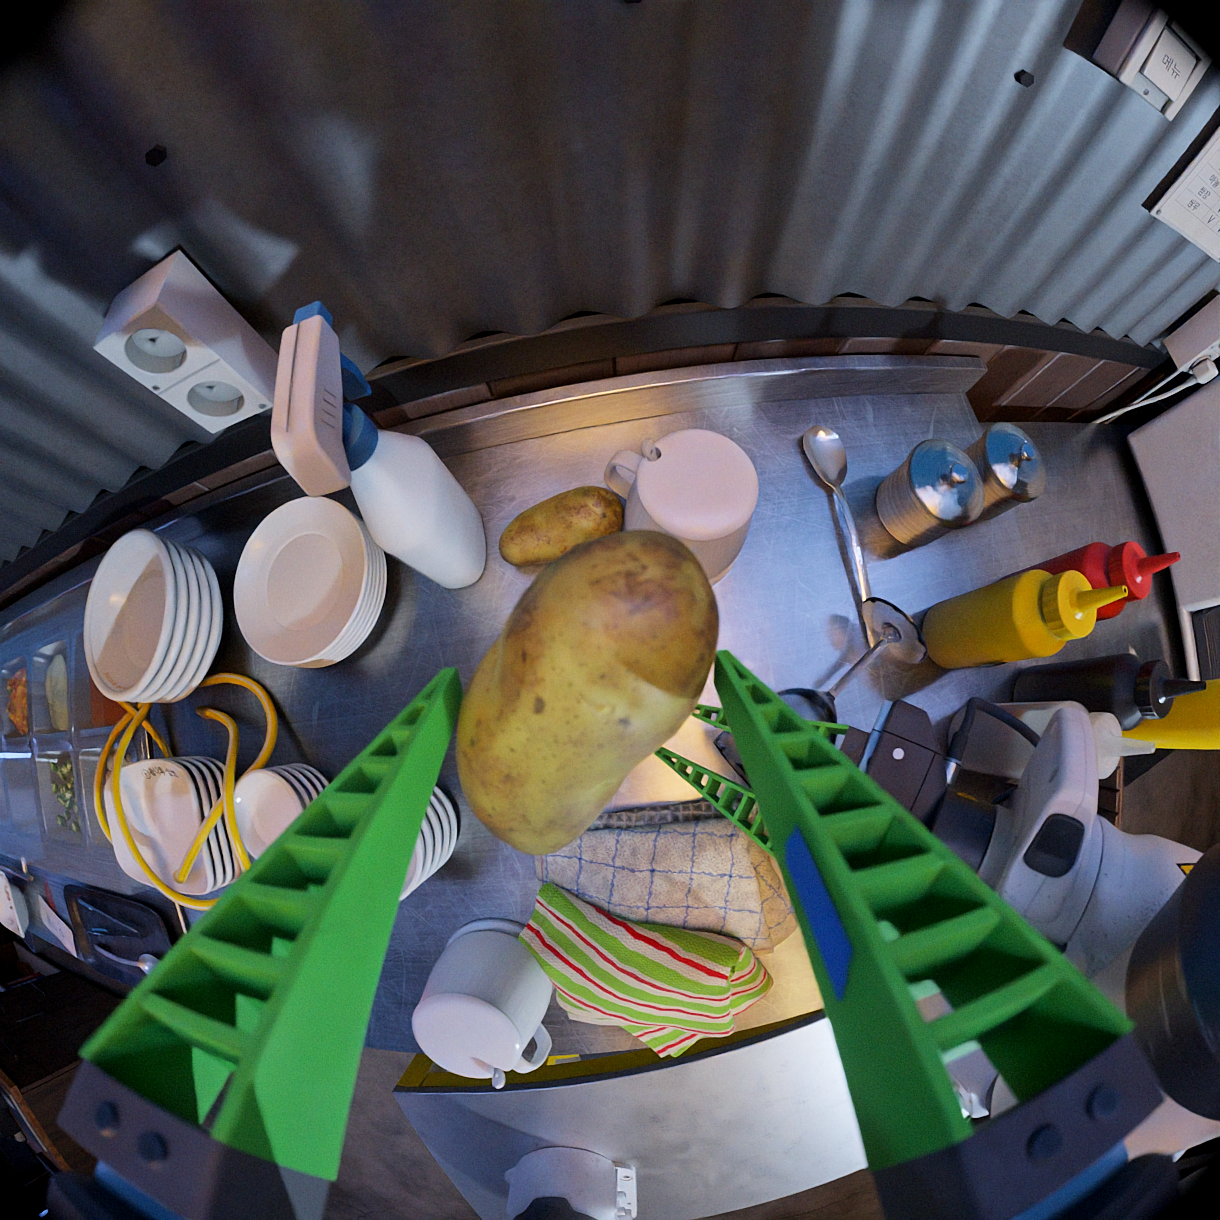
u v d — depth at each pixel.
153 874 0.294
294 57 0.088
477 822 0.381
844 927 0.053
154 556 0.352
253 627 0.370
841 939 0.053
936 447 0.341
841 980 0.051
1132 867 0.114
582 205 0.229
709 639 0.110
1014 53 0.077
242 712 0.406
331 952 0.053
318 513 0.385
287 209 0.177
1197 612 0.370
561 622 0.103
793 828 0.075
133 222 0.129
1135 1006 0.053
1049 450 0.464
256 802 0.335
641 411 0.421
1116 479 0.453
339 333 0.280
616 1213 0.314
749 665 0.392
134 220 0.128
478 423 0.392
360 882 0.066
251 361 0.239
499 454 0.435
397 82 0.127
